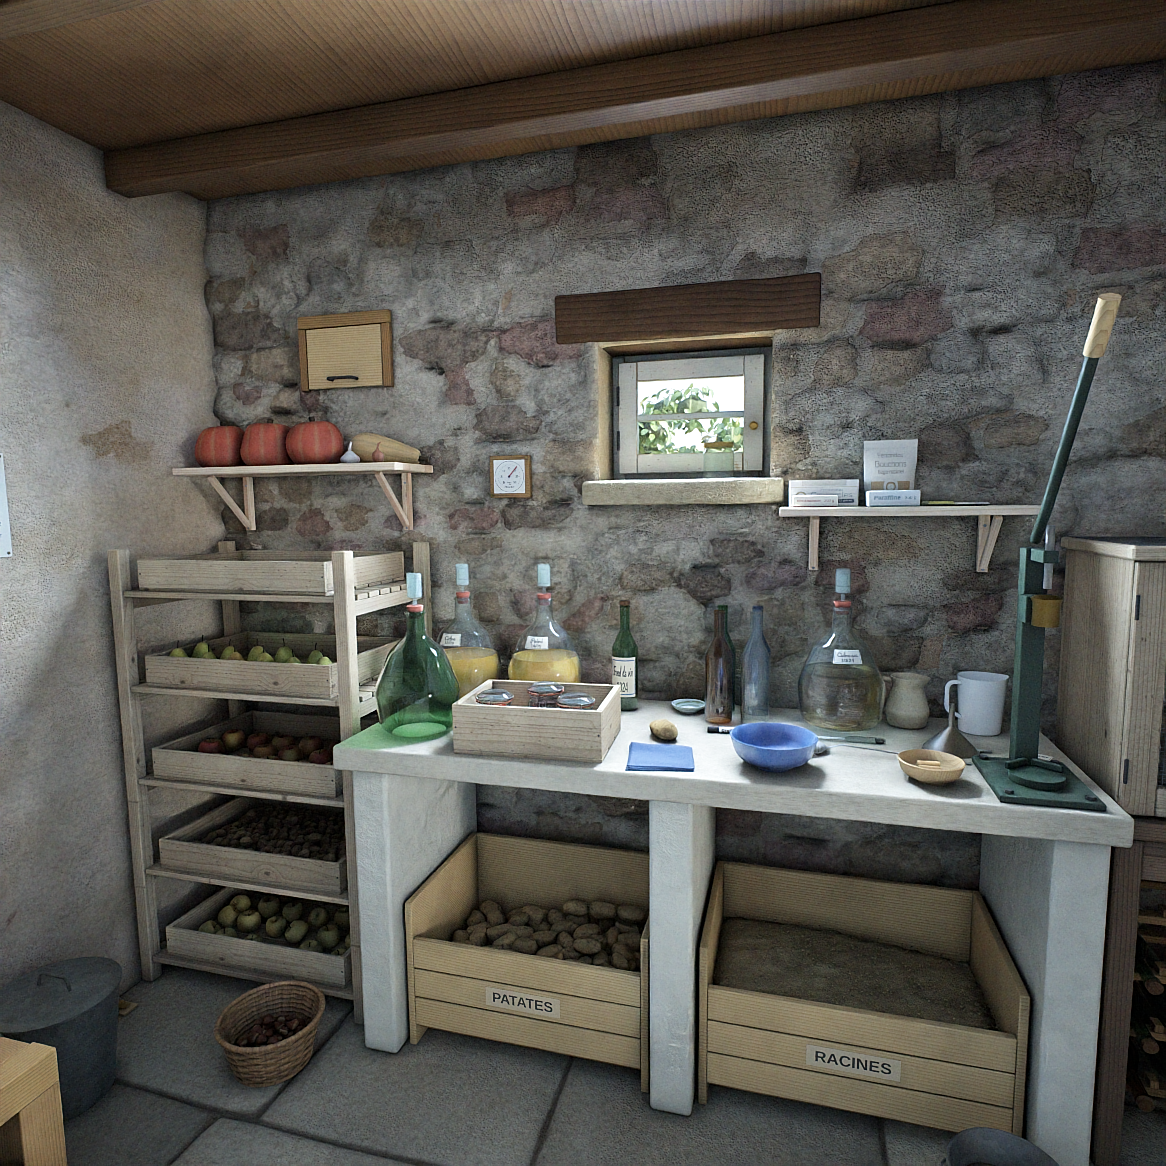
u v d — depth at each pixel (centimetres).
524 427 225.9
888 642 204.1
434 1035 202.0
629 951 202.5
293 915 240.3
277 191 239.8
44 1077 141.5
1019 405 191.7
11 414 189.6
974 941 193.1
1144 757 150.8
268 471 222.1
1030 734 156.6
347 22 155.9
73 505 205.4
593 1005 182.5
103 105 186.9
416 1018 197.2
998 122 184.0
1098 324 121.9
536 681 195.7
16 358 189.5
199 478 249.3
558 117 175.8
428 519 237.7
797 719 199.8
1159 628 147.6
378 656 223.0
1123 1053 156.2
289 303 245.5
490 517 232.3
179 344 240.7
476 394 229.8
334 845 224.3
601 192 212.0
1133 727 150.7
